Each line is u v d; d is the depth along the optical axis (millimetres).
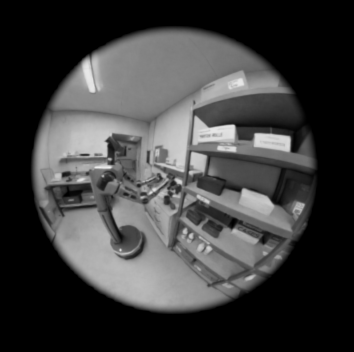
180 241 644
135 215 1449
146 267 496
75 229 485
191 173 747
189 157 529
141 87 754
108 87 566
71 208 785
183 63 379
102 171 402
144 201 509
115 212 1349
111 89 630
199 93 775
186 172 545
